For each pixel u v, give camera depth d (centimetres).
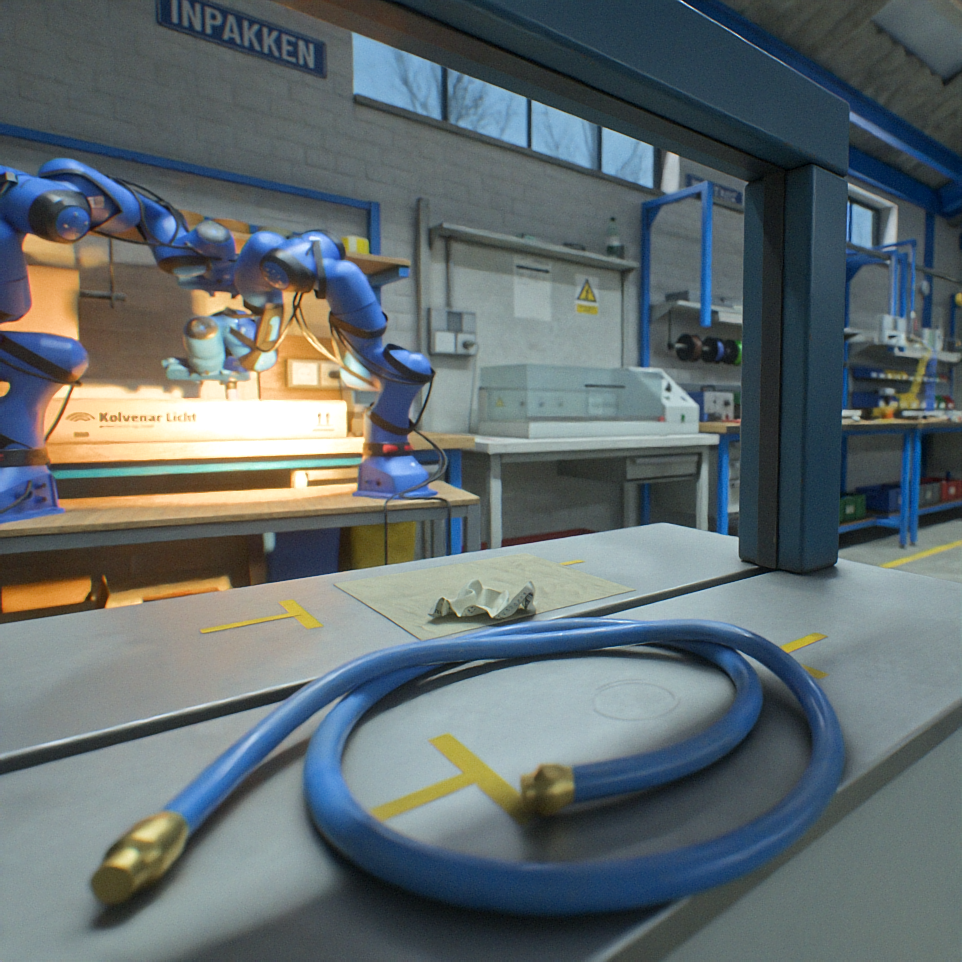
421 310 278.1
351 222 264.4
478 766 33.4
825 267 71.8
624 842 27.7
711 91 58.3
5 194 123.3
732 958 30.0
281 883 25.1
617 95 55.4
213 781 28.8
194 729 36.8
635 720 38.5
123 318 217.6
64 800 30.2
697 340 368.1
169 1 221.5
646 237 361.7
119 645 49.3
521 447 241.0
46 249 204.3
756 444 76.0
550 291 322.9
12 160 198.4
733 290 424.9
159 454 160.7
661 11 53.8
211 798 28.2
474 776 32.4
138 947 22.1
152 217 163.5
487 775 32.6
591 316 340.7
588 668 46.0
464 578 69.0
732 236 421.1
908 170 560.1
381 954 21.9
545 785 28.7
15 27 197.5
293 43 247.0
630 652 49.1
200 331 169.8
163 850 24.8
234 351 177.9
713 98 58.5
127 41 214.9
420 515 163.3
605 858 26.7
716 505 335.2
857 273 525.7
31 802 30.0
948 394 634.4
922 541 486.9
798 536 72.1
